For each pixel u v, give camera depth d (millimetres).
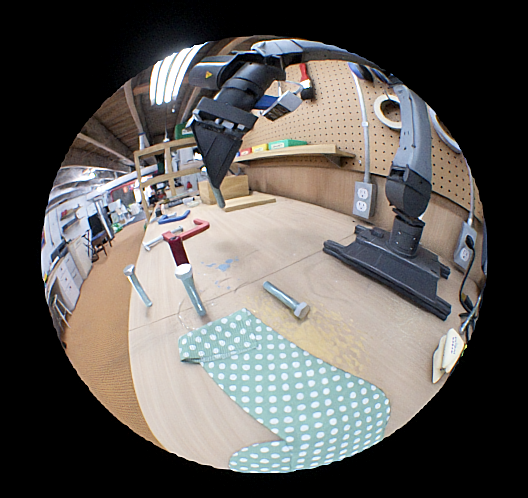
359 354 126
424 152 109
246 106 141
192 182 2738
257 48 65
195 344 144
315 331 163
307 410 85
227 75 111
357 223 433
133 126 955
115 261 2153
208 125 140
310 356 135
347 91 245
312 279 242
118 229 3827
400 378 83
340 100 288
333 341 148
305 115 425
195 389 106
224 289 235
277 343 152
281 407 91
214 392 106
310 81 295
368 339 139
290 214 515
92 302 1214
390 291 194
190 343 143
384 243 246
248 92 130
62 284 808
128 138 1215
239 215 540
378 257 227
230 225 463
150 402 77
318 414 78
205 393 103
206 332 156
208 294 226
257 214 534
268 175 806
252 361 134
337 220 455
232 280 252
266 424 76
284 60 97
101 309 1153
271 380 116
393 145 250
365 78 142
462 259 156
